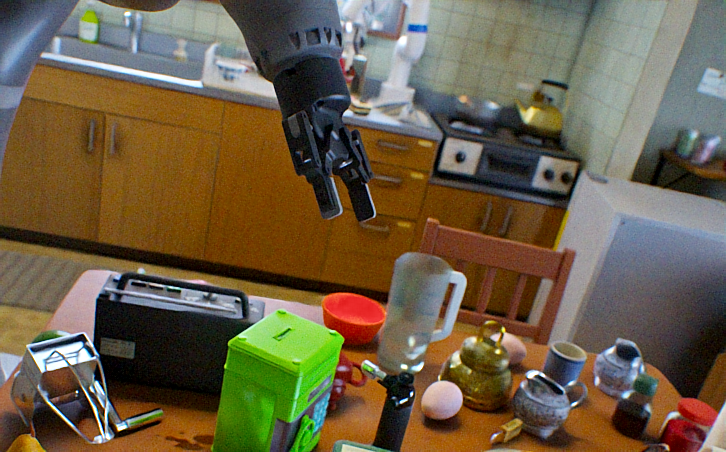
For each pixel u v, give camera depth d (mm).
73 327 1215
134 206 2950
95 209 2954
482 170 2911
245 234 3006
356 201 792
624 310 2130
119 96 2759
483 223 2992
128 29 3150
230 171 2889
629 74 2694
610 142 2753
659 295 2099
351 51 2871
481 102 3070
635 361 1326
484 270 3085
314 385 935
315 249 3037
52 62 2694
